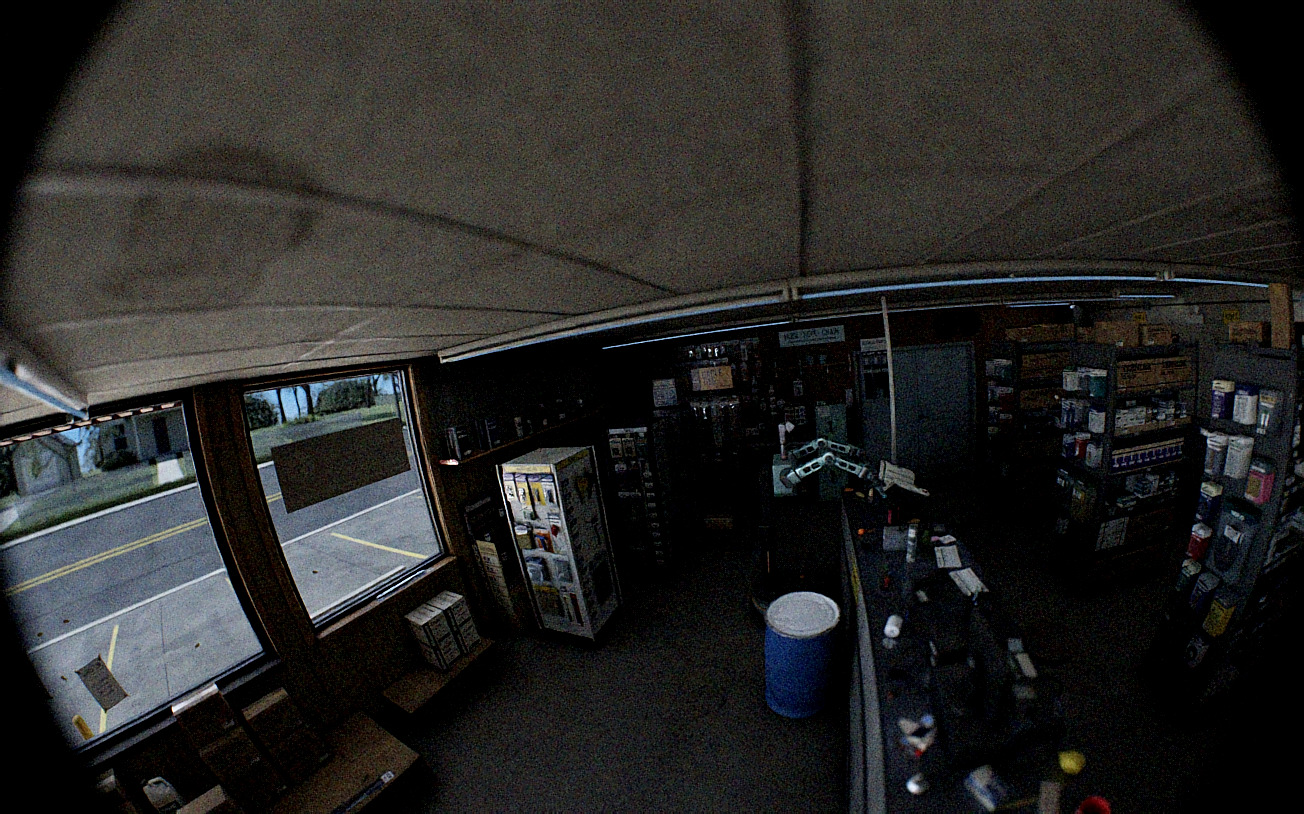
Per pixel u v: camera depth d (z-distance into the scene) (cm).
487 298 129.8
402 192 45.1
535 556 294.3
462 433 302.1
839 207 79.7
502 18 20.6
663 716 214.0
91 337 28.2
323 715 153.5
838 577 341.0
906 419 519.0
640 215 76.7
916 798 62.7
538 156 45.6
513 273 105.1
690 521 484.1
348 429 229.6
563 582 289.0
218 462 134.7
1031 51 18.7
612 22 23.7
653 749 186.5
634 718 214.4
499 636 314.6
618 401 628.2
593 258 105.2
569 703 231.3
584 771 171.1
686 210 76.0
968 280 150.0
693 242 101.4
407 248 66.8
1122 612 142.4
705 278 156.8
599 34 25.0
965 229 92.4
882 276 158.6
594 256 103.2
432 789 144.4
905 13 20.2
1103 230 70.3
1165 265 88.0
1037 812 36.5
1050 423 304.2
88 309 21.4
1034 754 54.9
